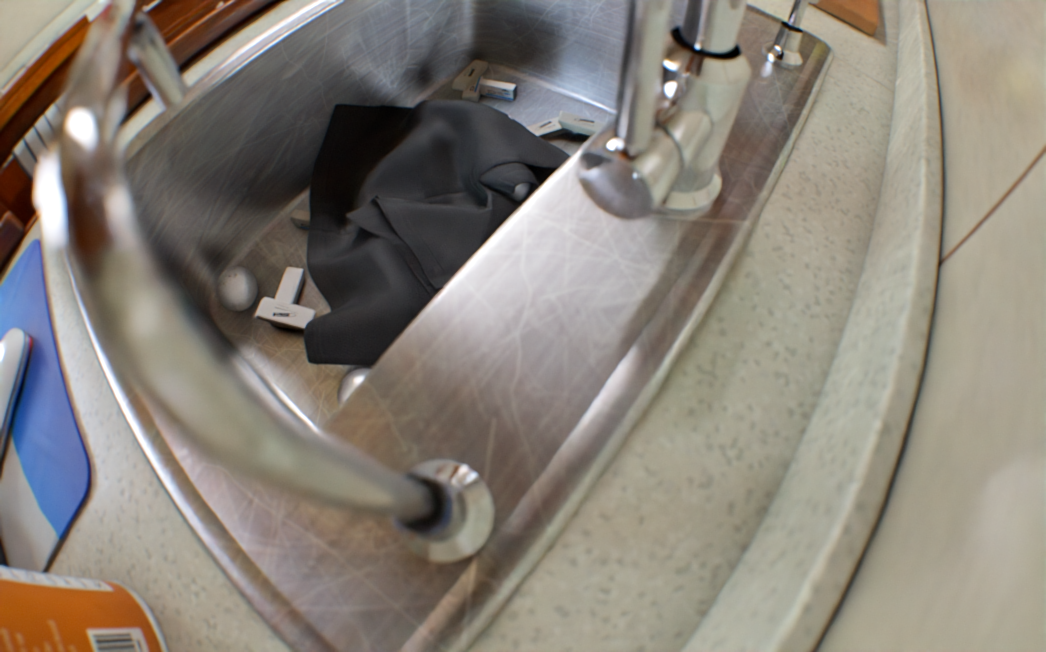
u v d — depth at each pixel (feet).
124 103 0.939
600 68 1.523
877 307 0.525
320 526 0.511
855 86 0.947
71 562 0.439
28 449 0.510
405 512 0.337
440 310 0.643
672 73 0.518
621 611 0.477
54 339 0.630
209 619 0.444
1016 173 0.313
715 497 0.534
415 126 1.504
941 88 0.672
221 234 1.271
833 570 0.315
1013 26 0.335
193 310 1.141
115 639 0.320
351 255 1.248
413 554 0.501
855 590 0.304
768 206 0.738
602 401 0.583
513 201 1.321
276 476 0.165
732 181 0.751
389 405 0.583
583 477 0.538
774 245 0.701
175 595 0.452
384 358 0.612
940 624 0.179
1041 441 0.175
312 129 1.376
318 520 0.514
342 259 1.251
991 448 0.230
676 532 0.517
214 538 0.487
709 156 0.626
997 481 0.205
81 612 0.294
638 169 0.479
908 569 0.253
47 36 2.167
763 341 0.626
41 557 0.419
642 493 0.540
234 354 1.160
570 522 0.527
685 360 0.616
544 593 0.489
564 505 0.524
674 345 0.613
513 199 1.334
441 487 0.538
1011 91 0.344
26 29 1.854
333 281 1.252
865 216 0.737
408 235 1.304
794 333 0.631
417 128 1.466
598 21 1.366
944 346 0.380
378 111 1.570
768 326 0.637
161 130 0.909
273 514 0.514
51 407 0.555
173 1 2.663
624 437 0.568
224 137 1.104
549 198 0.729
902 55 0.987
